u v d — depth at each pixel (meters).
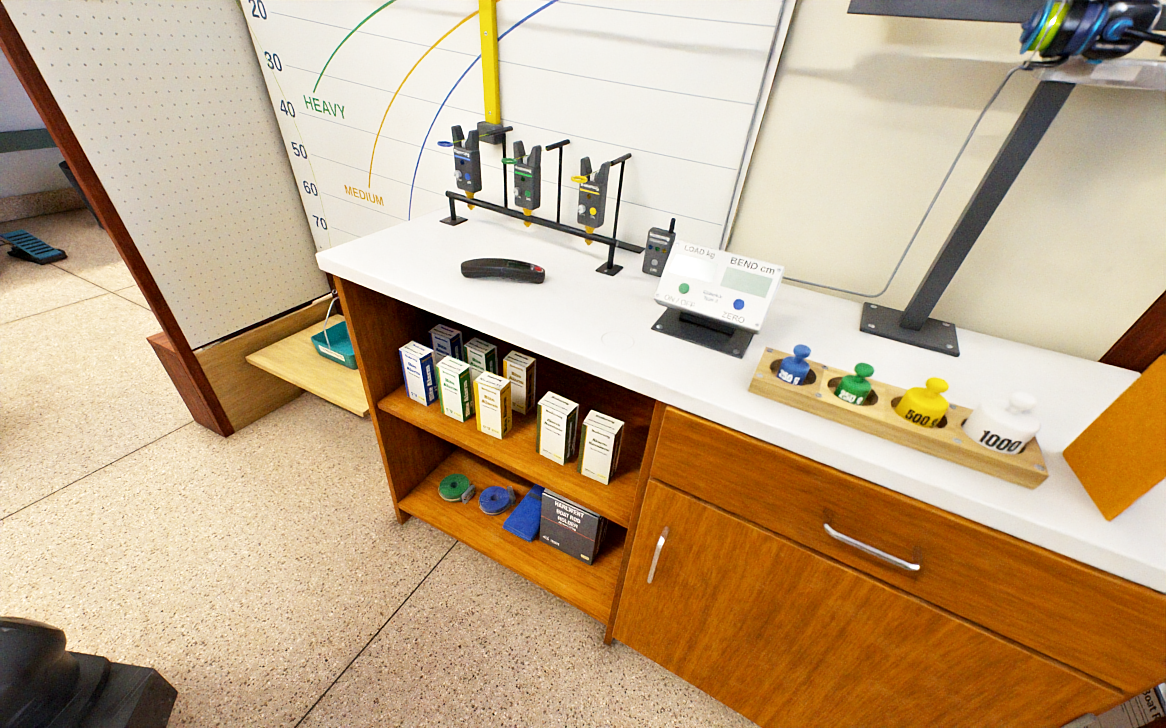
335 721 1.007
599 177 0.840
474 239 0.992
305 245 1.572
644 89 0.895
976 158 0.754
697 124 0.883
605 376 0.701
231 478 1.446
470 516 1.288
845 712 0.836
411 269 0.862
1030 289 0.806
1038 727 0.664
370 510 1.394
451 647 1.127
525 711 1.042
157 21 1.120
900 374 0.729
